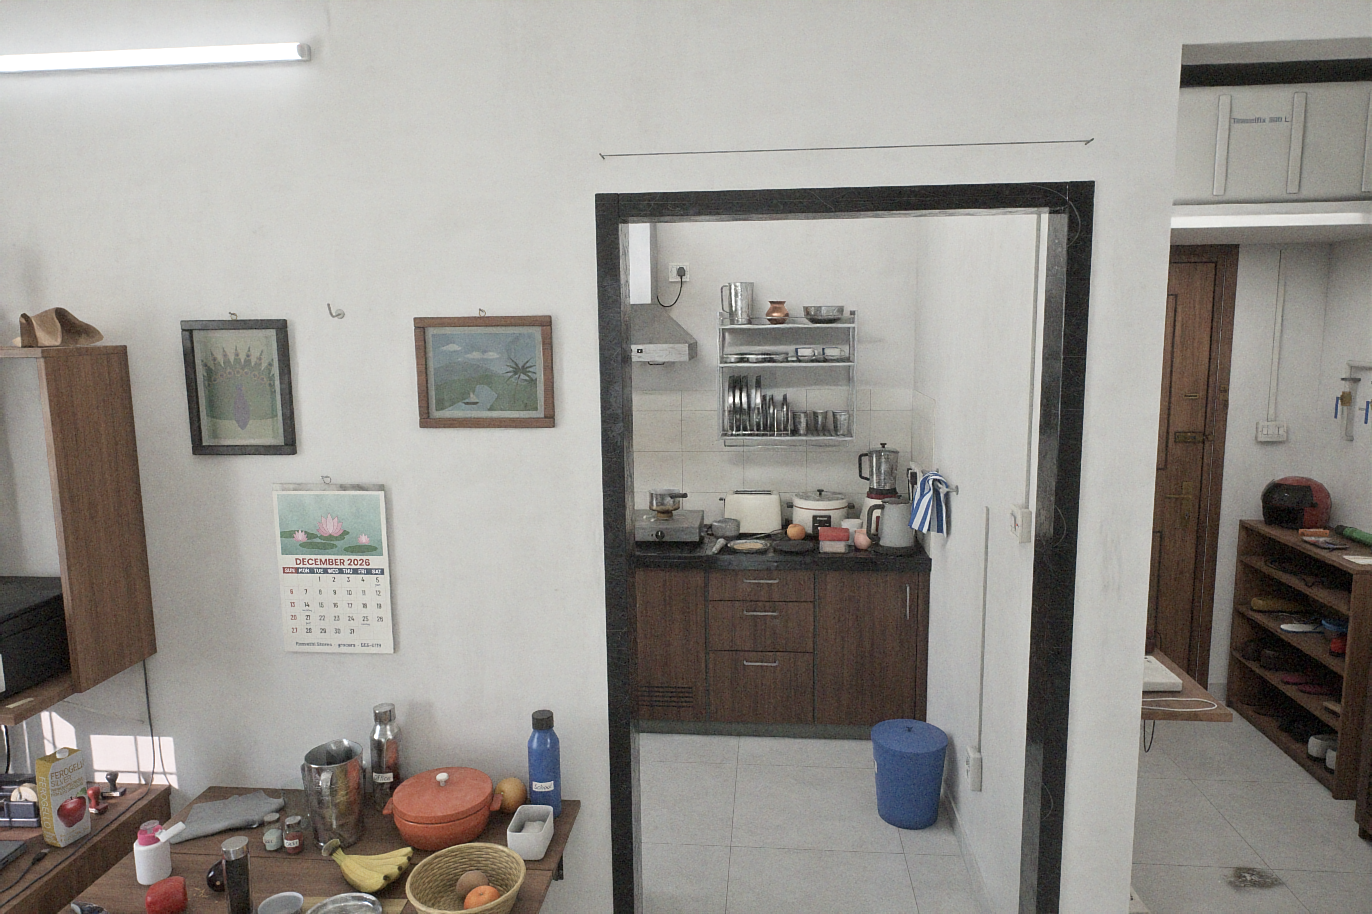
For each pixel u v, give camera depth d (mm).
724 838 3257
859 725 3993
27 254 2033
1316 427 4143
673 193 1873
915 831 3286
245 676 2130
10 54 1971
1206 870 3035
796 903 2891
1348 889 2926
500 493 2008
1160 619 4349
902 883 2986
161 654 2142
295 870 1836
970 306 3063
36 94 1978
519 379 1960
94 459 1941
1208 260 4093
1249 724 4104
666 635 3980
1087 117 1785
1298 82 3867
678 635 3974
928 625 3864
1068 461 1874
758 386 4122
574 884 2126
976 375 2972
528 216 1915
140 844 1788
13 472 2112
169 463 2072
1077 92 1780
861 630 3894
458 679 2080
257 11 1908
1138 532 1889
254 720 2144
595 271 1919
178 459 2068
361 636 2075
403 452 2015
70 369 1875
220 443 2046
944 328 3525
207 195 1974
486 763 2103
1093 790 1976
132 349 2041
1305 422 4152
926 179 1830
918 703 3916
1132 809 1974
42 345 1884
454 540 2033
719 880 3014
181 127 1958
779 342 4325
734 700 3993
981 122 1805
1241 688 4263
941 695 3580
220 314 2010
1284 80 3831
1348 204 3209
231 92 1937
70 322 1960
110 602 1989
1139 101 1772
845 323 4161
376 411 2008
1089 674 1941
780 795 3546
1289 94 3249
